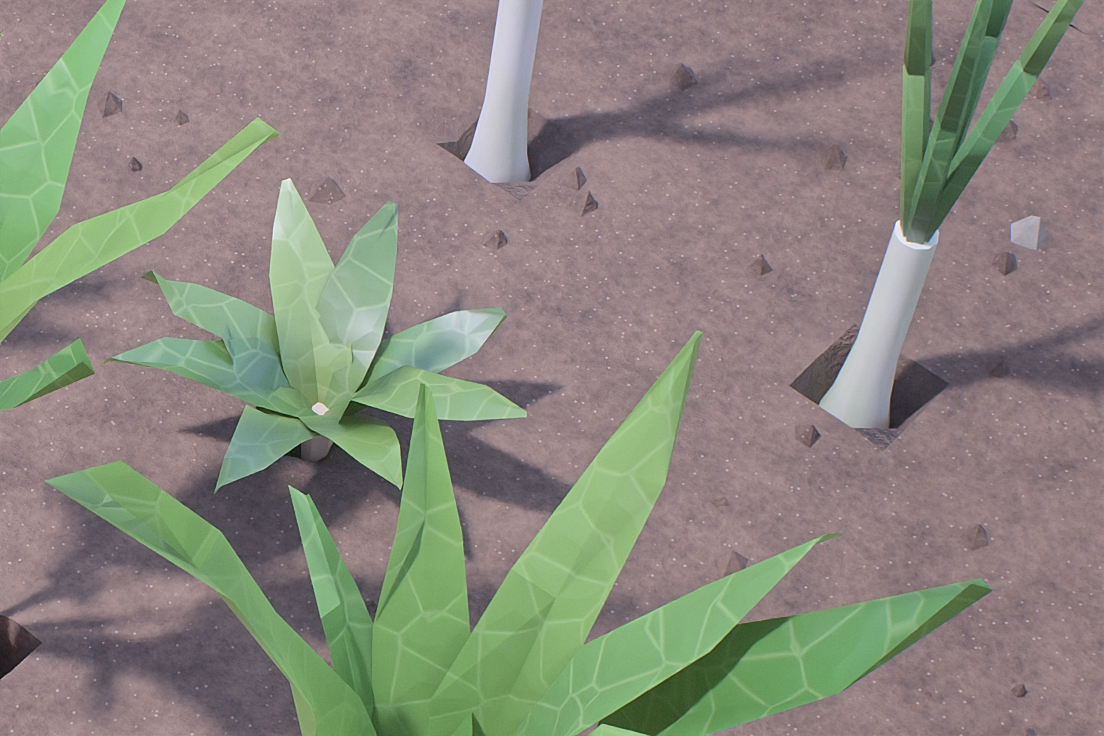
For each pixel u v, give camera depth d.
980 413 0.612
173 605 0.580
